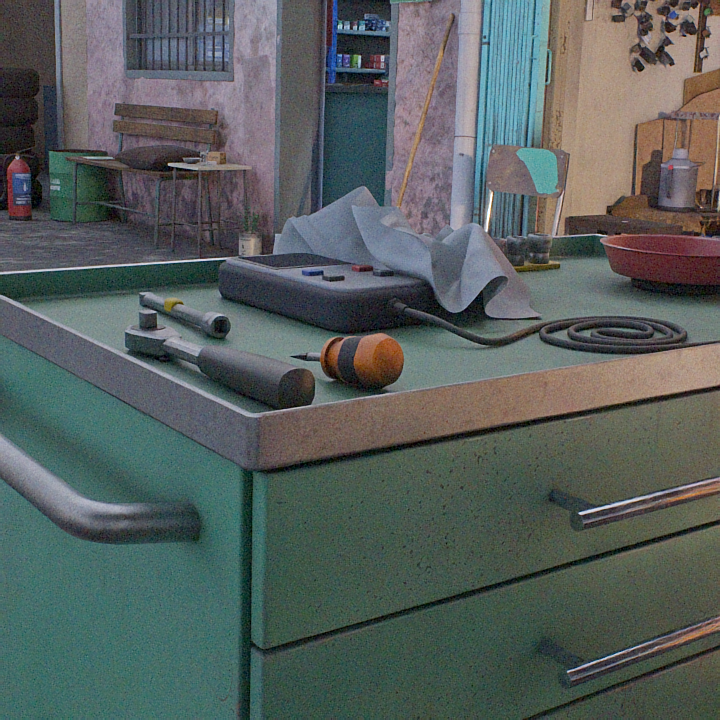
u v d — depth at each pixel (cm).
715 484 73.9
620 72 509.4
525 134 470.9
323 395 71.0
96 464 75.9
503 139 480.8
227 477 61.4
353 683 65.4
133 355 79.7
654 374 74.4
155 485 68.8
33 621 89.5
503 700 72.9
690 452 78.8
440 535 67.0
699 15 530.1
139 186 787.7
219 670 64.5
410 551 65.9
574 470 72.5
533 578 72.4
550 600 73.6
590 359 82.9
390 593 65.6
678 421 77.4
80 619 81.2
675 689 83.2
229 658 63.4
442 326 86.2
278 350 82.6
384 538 64.6
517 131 473.7
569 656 71.9
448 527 67.2
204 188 712.7
